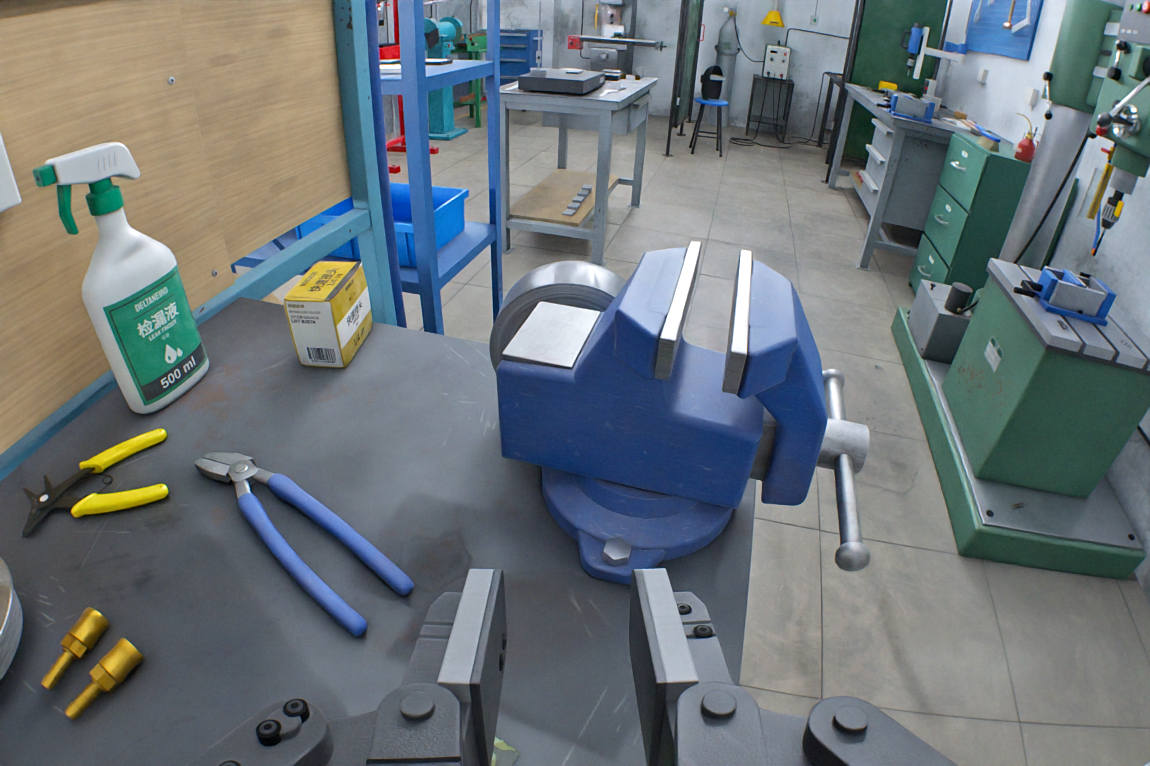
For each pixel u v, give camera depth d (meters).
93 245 0.480
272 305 0.697
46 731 0.246
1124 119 0.949
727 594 0.392
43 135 0.392
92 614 0.304
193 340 0.537
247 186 0.746
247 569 0.377
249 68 0.683
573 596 0.386
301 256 0.852
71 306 0.468
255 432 0.499
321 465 0.472
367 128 0.934
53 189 0.419
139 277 0.452
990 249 2.179
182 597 0.348
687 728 0.070
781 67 5.339
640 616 0.102
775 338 0.322
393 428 0.519
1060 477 1.383
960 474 1.502
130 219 0.519
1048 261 2.140
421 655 0.091
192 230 0.611
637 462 0.402
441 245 1.469
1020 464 1.401
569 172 3.451
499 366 0.392
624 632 0.364
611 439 0.396
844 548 0.319
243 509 0.405
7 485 0.402
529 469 0.487
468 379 0.587
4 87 0.339
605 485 0.422
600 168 2.485
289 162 0.819
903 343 2.220
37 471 0.422
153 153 0.526
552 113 2.883
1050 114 1.505
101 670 0.275
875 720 0.069
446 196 1.551
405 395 0.560
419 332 0.657
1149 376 1.144
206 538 0.394
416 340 0.643
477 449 0.503
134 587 0.347
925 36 3.042
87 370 0.500
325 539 0.408
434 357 0.617
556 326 0.422
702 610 0.106
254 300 0.706
